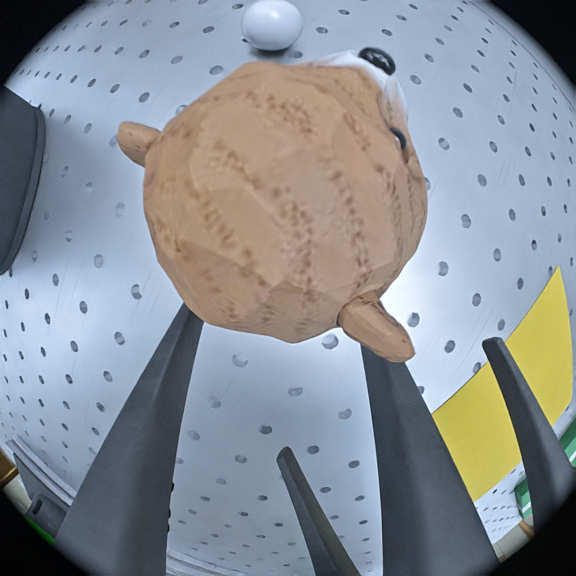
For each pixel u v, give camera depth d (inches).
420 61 5.83
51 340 7.16
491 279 6.92
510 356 2.49
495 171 6.40
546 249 6.77
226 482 7.94
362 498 8.25
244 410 7.43
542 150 6.14
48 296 6.92
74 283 6.86
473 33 5.29
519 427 2.31
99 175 6.39
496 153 6.30
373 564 9.63
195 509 8.30
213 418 7.48
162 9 5.23
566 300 7.08
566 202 6.44
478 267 6.87
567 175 6.23
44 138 5.89
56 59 5.19
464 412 7.59
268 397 7.37
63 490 7.99
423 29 5.51
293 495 2.56
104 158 6.31
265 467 7.80
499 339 2.65
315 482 7.94
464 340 7.20
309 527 2.28
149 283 6.88
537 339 7.26
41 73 5.24
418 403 2.09
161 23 5.42
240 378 7.28
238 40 5.77
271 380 7.29
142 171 6.42
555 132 5.91
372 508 8.32
